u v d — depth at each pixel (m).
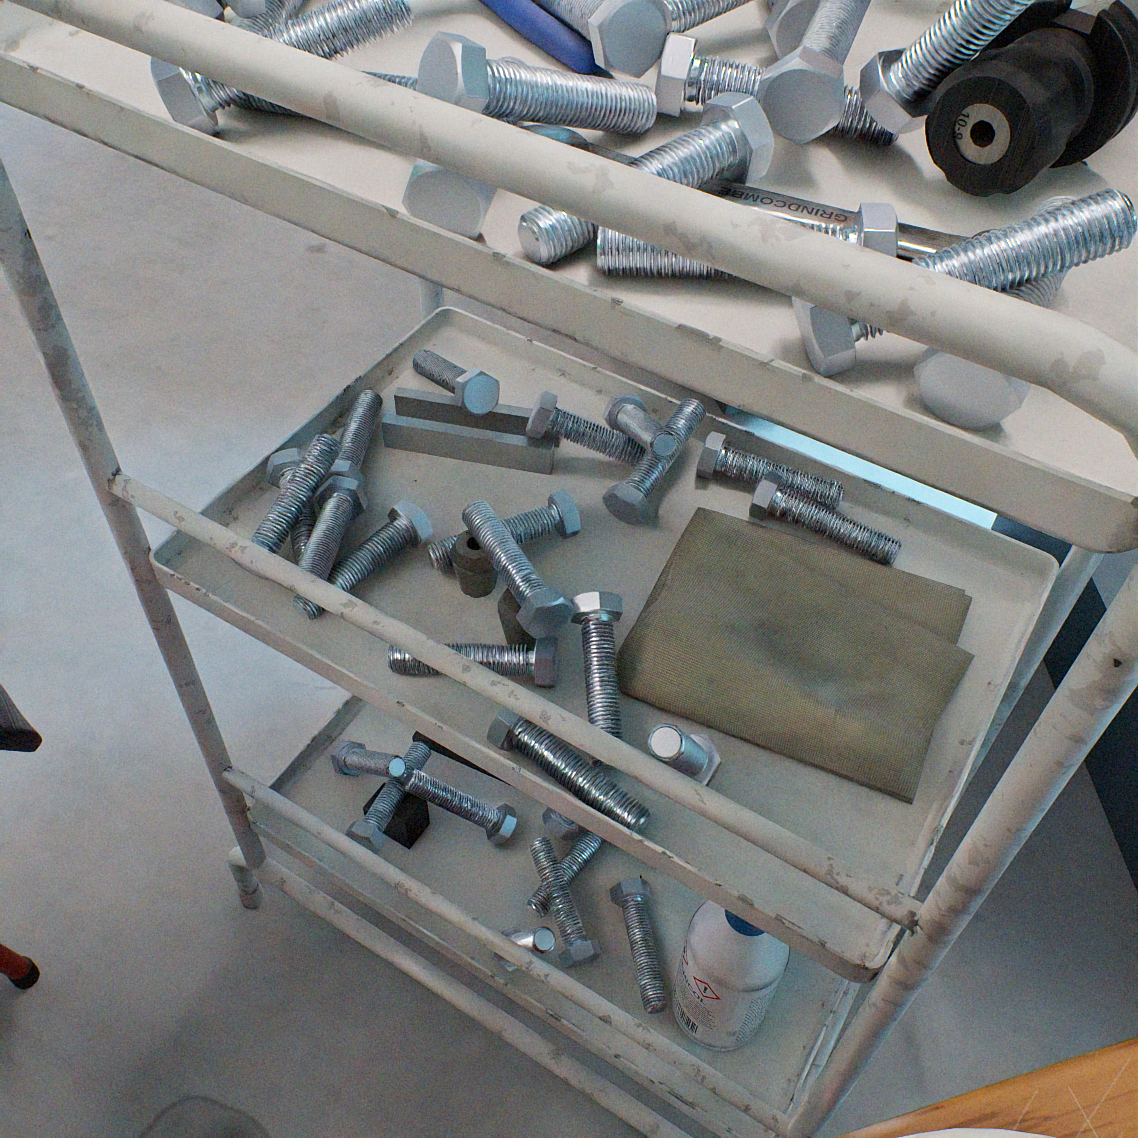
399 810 0.949
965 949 1.145
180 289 1.827
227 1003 1.088
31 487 1.528
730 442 0.833
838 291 0.312
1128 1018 1.106
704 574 0.743
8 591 1.410
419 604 0.730
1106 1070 0.248
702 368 0.363
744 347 0.351
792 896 0.607
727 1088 0.774
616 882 0.966
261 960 1.116
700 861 0.618
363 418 0.815
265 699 1.315
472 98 0.406
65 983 1.097
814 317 0.355
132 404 1.643
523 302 0.388
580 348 1.761
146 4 0.397
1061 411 0.369
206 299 1.812
